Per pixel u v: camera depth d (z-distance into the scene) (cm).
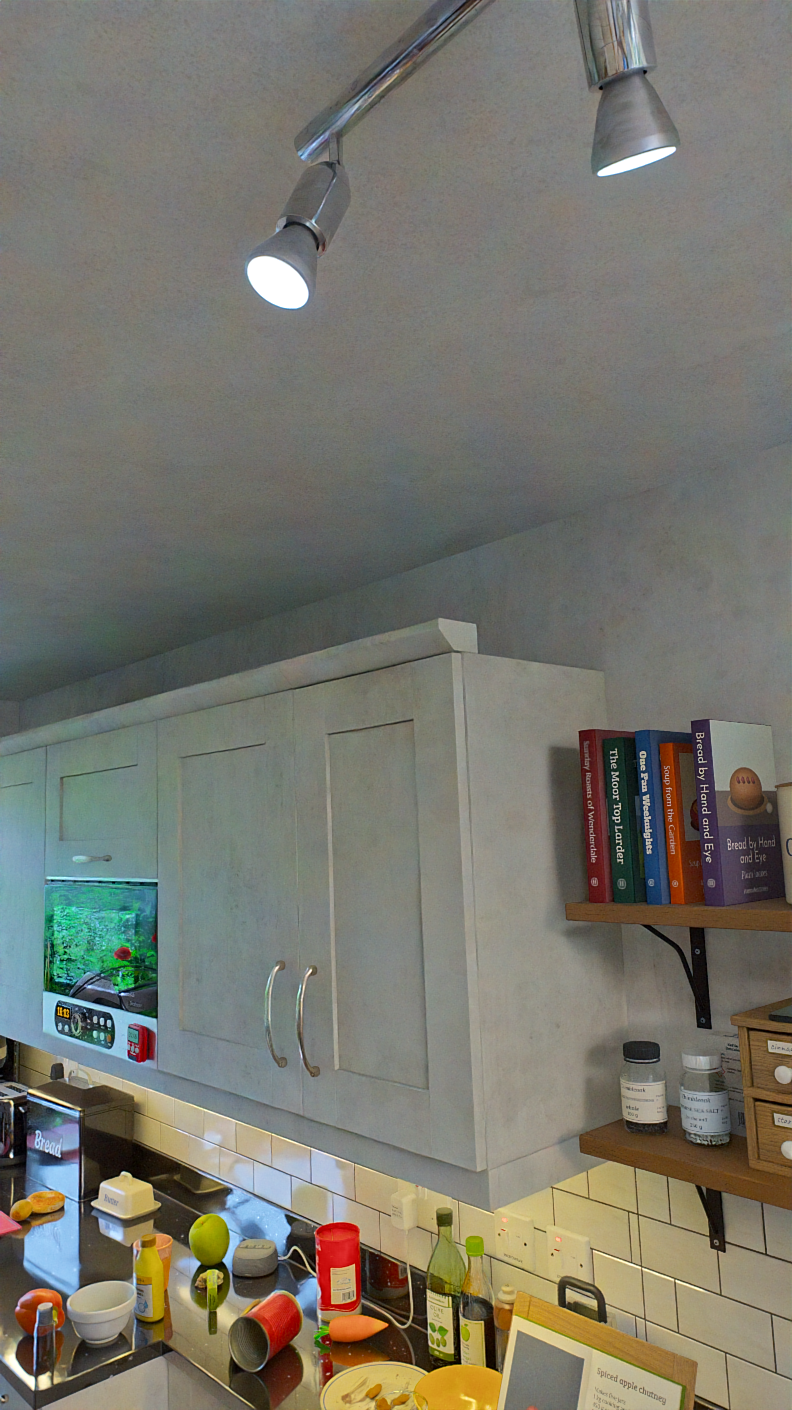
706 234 90.3
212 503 157.4
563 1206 160.7
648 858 131.3
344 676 158.3
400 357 111.4
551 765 150.1
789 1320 131.6
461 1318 165.2
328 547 183.8
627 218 87.4
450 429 131.9
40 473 142.0
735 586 145.8
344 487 152.4
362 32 66.1
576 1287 148.4
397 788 146.9
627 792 136.1
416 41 60.3
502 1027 135.4
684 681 151.2
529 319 104.2
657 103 51.9
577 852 151.7
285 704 169.3
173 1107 257.5
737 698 144.3
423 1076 138.6
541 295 99.6
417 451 139.1
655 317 104.7
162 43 66.4
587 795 139.0
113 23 64.6
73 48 66.5
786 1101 115.9
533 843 144.9
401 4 64.0
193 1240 211.7
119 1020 208.4
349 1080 149.7
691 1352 141.9
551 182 82.2
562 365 114.8
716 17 65.9
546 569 173.9
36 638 254.5
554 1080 141.2
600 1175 155.7
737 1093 131.6
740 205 86.2
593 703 159.6
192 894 190.3
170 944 194.0
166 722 201.3
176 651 274.7
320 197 64.2
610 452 142.2
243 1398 161.7
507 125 75.3
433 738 140.6
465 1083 131.4
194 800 192.1
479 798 138.2
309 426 129.3
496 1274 170.6
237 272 93.5
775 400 126.6
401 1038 142.6
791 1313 131.3
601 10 50.3
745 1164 120.2
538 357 112.7
